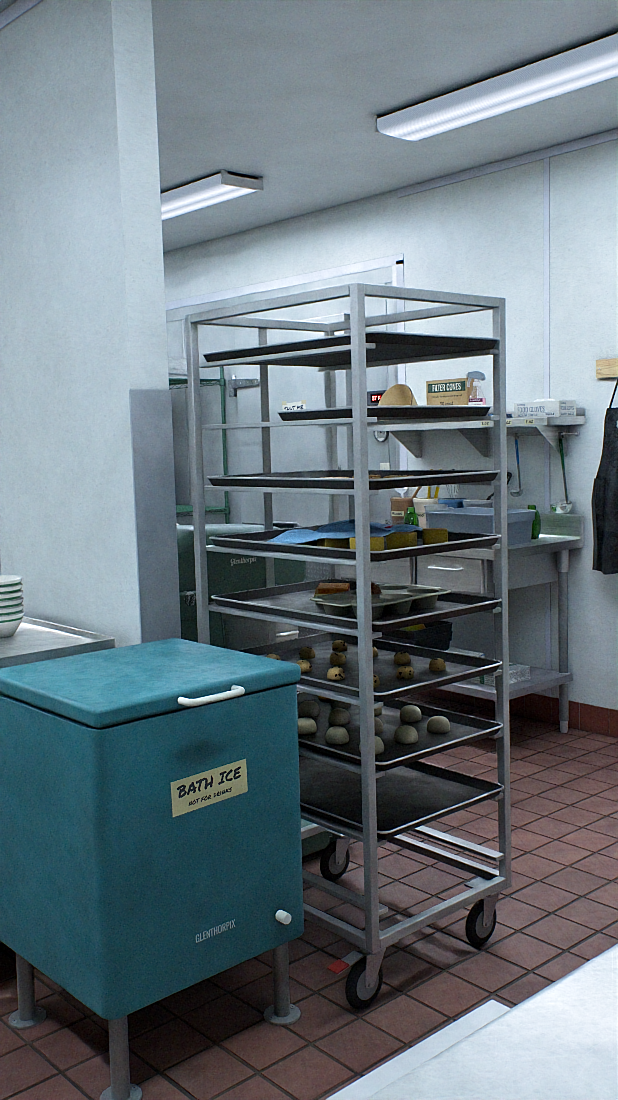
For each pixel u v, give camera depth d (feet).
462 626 17.219
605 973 3.134
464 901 8.779
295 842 7.950
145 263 8.966
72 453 9.775
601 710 15.355
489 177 16.037
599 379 14.909
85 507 9.684
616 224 14.509
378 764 8.003
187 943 7.325
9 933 7.989
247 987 8.605
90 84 8.968
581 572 15.412
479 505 15.988
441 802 8.874
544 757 14.386
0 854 7.994
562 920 9.619
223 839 7.485
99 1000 7.001
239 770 7.544
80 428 9.623
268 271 20.094
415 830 9.762
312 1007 8.278
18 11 9.727
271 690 7.706
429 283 17.107
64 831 7.178
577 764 14.052
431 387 16.568
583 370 15.090
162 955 7.189
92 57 8.906
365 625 7.820
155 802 7.077
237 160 15.355
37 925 7.615
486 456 16.481
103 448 9.352
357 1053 7.657
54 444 10.017
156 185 8.997
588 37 11.037
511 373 16.039
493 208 16.029
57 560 10.178
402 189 17.344
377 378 18.173
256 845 7.694
